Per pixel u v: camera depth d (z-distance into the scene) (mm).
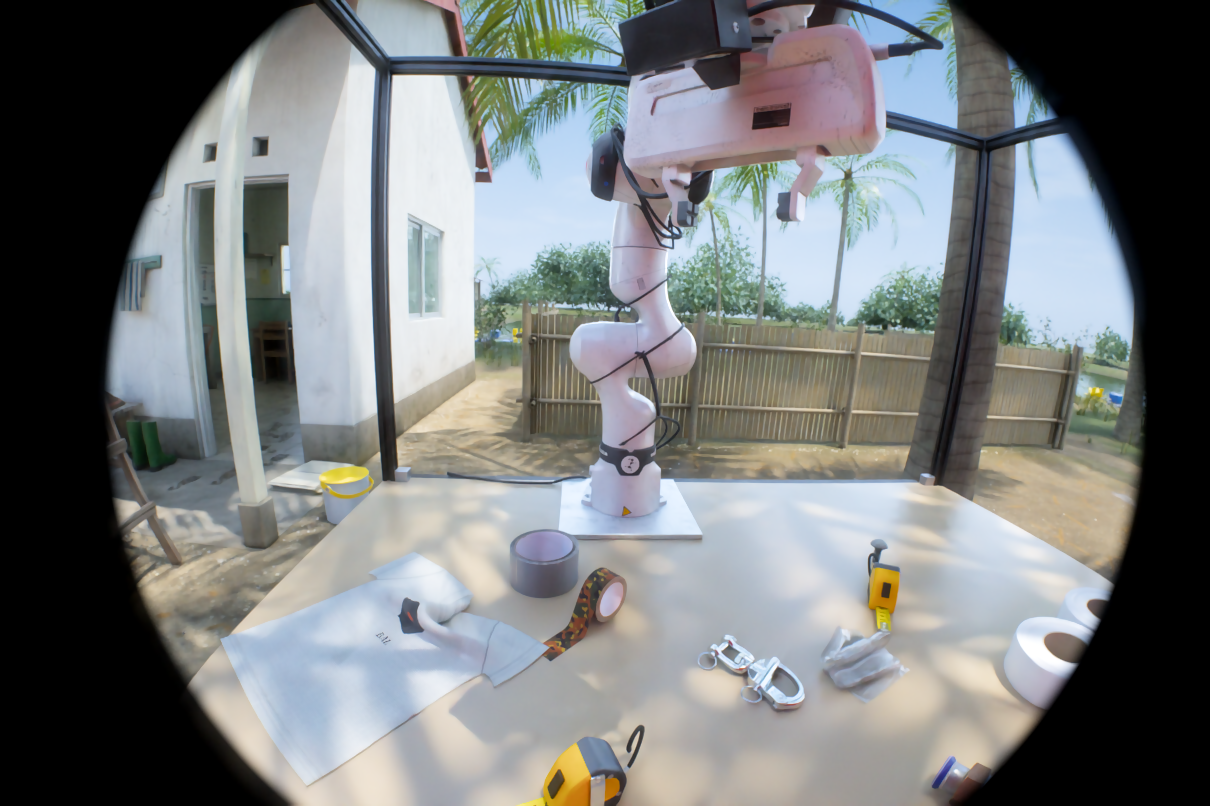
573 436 4290
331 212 2790
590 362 857
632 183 599
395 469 1053
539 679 510
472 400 5554
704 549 827
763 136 294
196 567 1806
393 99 3345
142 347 2813
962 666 534
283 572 1891
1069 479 3694
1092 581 699
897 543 873
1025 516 2900
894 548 853
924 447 2154
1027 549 842
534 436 4219
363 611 590
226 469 2927
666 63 249
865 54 241
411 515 884
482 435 4157
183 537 2020
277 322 5685
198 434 3024
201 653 1324
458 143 5330
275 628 531
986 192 1031
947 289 2011
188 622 1455
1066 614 554
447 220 5152
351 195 2875
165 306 2777
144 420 2920
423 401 4605
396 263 3758
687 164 356
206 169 2609
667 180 355
